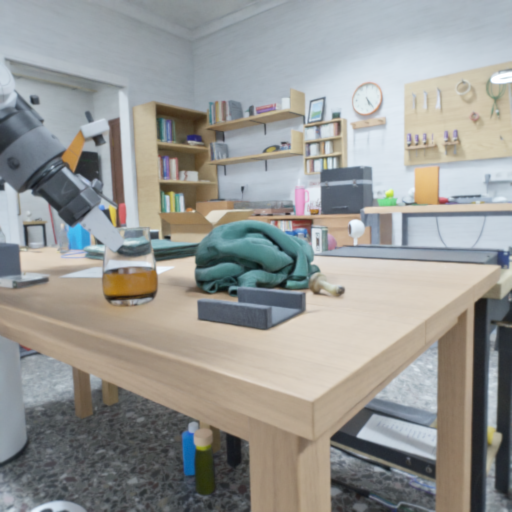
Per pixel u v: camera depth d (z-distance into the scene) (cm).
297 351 38.9
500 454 132.3
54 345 66.8
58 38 340.3
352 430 119.4
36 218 529.8
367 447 114.6
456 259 97.8
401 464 108.6
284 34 377.7
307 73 366.5
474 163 290.3
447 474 88.1
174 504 132.4
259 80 400.0
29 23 322.7
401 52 314.5
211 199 403.8
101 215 56.3
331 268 90.7
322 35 354.1
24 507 133.3
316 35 357.7
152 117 377.1
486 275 75.8
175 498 135.1
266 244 69.6
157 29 415.7
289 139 384.6
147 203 393.3
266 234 73.1
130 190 401.8
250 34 401.7
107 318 53.6
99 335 46.4
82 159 558.4
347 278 77.4
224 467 150.6
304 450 36.1
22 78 510.9
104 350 45.9
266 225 72.4
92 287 76.8
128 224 409.0
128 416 190.8
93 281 83.7
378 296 61.3
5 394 156.0
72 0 348.2
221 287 67.7
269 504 38.0
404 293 62.8
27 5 321.1
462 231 299.2
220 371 34.7
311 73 364.0
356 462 150.9
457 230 301.2
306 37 363.9
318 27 355.8
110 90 555.5
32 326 57.4
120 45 384.4
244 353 38.9
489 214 278.7
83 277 89.5
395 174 325.8
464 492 86.5
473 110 285.1
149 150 384.1
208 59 439.1
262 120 385.4
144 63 405.3
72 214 53.2
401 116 318.8
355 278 77.2
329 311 53.4
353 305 56.2
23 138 52.4
